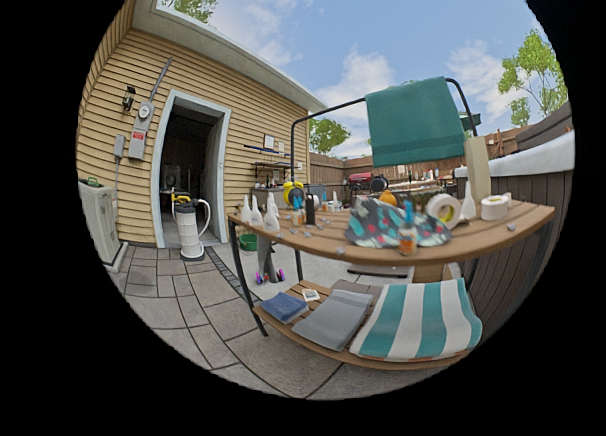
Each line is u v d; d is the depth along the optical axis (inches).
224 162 71.58
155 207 30.80
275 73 95.43
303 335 7.86
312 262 51.15
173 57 39.81
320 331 8.56
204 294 16.74
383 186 59.60
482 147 10.73
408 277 30.41
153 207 29.76
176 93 46.10
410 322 6.46
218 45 56.63
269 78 98.91
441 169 142.64
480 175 10.55
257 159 93.96
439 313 5.65
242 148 84.53
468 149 12.65
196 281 20.49
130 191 19.54
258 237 22.47
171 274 15.84
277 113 116.50
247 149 87.77
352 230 9.92
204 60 59.89
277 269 43.39
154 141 35.55
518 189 6.94
